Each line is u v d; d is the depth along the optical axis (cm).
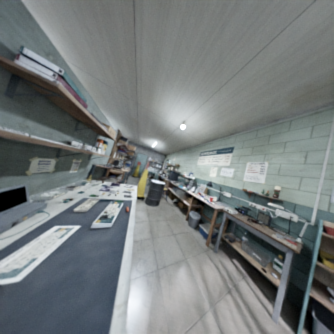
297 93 100.5
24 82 35.7
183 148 421.8
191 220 174.9
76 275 24.1
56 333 16.2
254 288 92.5
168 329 55.0
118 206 59.7
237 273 104.0
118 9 76.3
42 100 42.9
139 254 95.5
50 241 30.5
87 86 179.9
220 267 105.8
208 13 67.1
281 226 107.5
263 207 124.4
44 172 54.4
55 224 37.2
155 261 92.8
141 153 613.4
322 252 80.4
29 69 31.5
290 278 93.0
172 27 78.1
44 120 46.2
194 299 71.7
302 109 115.5
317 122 105.5
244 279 99.1
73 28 96.6
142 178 240.7
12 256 24.4
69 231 35.8
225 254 128.1
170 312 61.8
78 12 84.1
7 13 27.9
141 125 294.1
